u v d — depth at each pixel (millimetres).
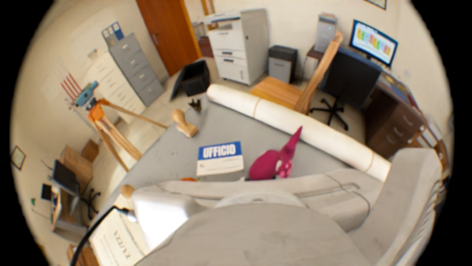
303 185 85
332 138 215
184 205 56
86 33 781
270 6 1165
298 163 252
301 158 257
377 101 883
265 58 1786
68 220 533
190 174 282
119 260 152
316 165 241
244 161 279
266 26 1410
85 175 1263
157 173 296
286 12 1121
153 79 1961
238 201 57
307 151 263
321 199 58
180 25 2106
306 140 256
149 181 285
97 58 989
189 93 1899
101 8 707
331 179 82
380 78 554
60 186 509
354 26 575
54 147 899
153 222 59
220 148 308
